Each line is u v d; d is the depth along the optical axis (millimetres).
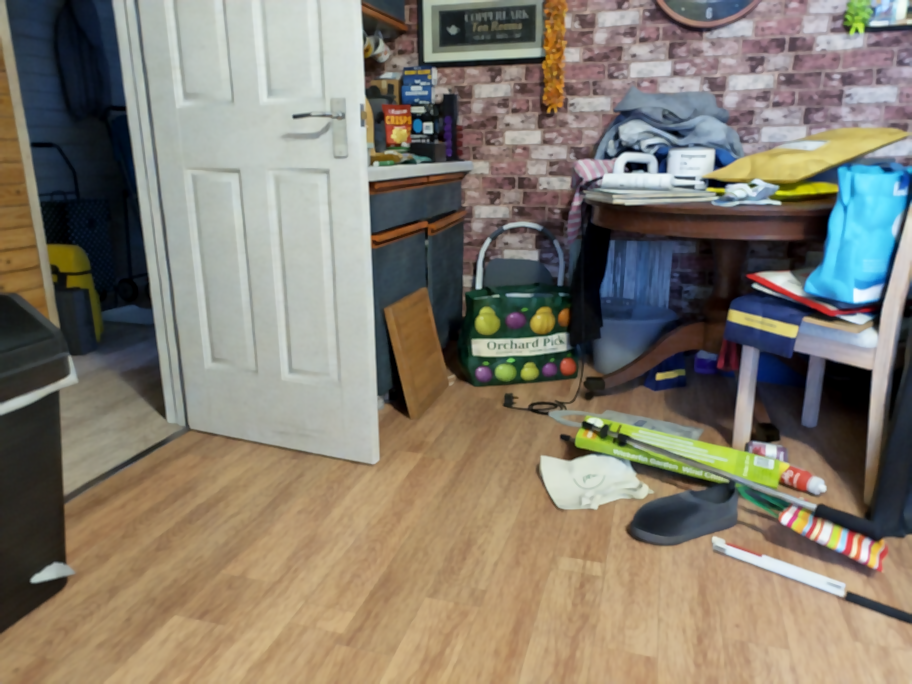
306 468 2046
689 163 2288
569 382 2779
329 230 1923
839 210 1720
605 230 2737
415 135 3106
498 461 2081
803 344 1906
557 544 1643
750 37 2716
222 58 1922
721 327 2424
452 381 2802
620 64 2873
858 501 1834
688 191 2123
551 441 2220
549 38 2855
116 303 4148
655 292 3025
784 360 2500
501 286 2876
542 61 2937
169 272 2239
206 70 1948
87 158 4335
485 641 1322
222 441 2242
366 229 1879
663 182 2111
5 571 1342
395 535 1687
